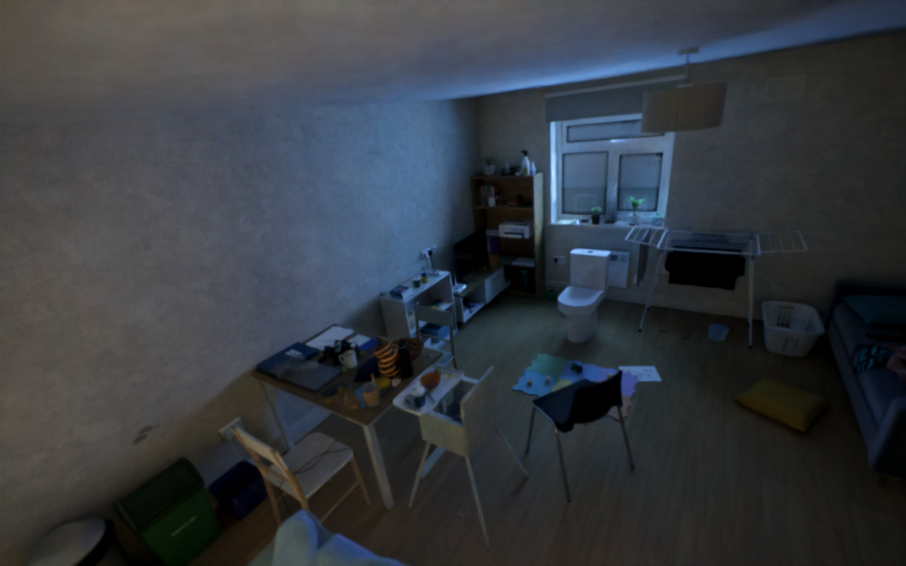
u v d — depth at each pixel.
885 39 2.782
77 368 1.932
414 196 3.888
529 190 4.632
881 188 3.092
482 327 4.405
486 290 4.597
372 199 3.422
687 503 2.264
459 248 4.337
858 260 3.339
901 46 2.757
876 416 2.250
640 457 2.588
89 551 1.796
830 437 2.562
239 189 2.463
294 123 2.712
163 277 2.185
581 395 2.173
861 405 2.477
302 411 3.110
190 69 0.967
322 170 2.954
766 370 3.220
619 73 3.321
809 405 2.682
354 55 1.051
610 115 3.863
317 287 3.065
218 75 1.095
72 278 1.871
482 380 2.071
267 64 1.025
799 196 3.376
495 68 1.779
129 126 1.970
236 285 2.532
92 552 1.802
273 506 2.313
